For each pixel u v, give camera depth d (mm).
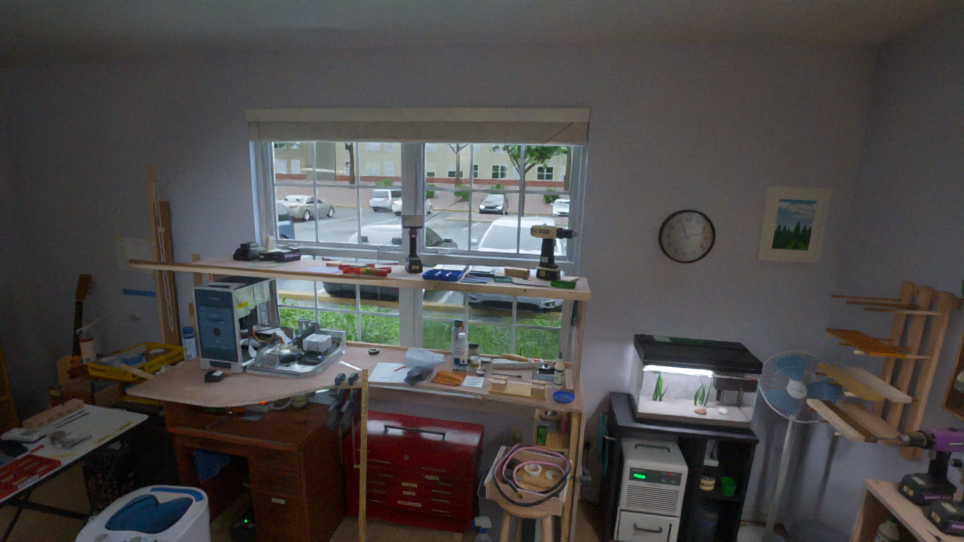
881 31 1657
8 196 2678
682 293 2154
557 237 1971
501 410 2434
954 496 1279
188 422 1950
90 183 2622
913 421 1477
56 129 2589
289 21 1830
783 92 1903
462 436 2191
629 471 2041
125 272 2708
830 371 1641
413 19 1785
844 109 1874
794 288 2059
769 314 2103
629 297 2203
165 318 2634
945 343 1412
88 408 2003
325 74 2238
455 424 2299
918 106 1580
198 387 1904
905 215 1624
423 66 2147
